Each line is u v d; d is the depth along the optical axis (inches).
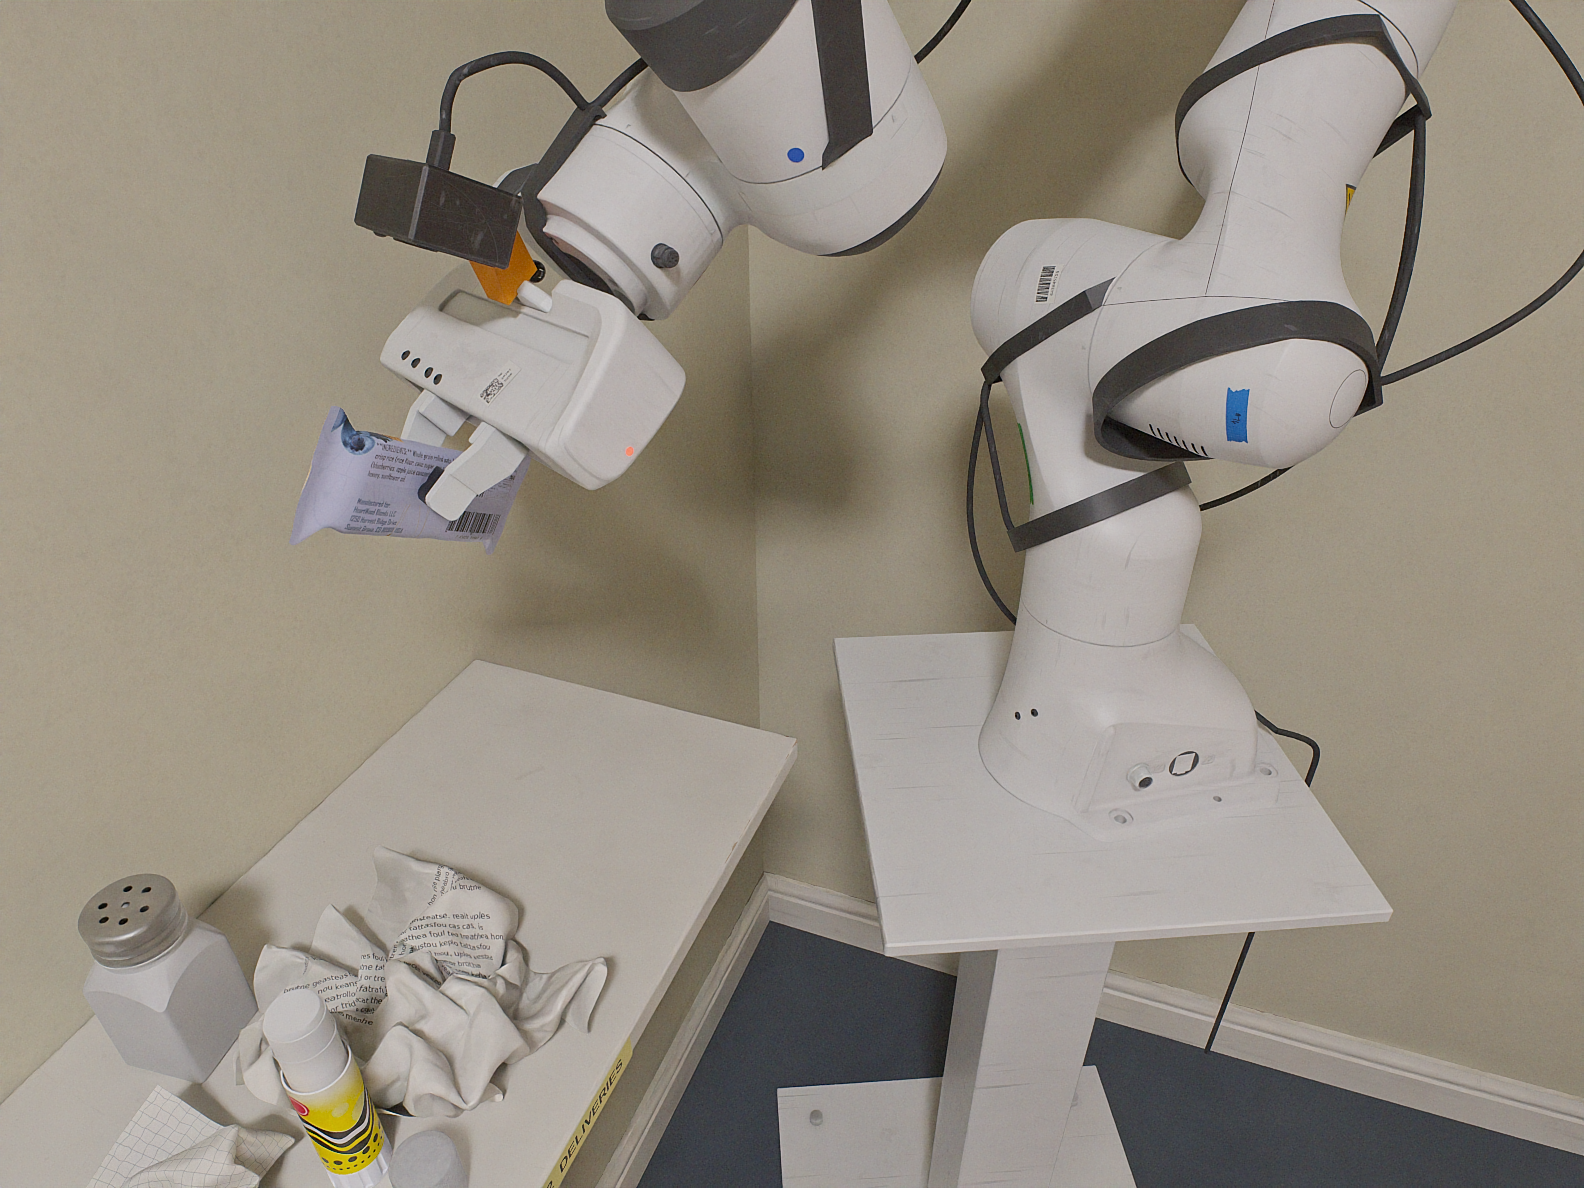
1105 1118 53.24
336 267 22.25
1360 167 22.19
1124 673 26.79
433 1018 17.70
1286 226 20.93
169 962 17.63
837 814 58.71
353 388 23.45
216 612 20.99
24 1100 18.23
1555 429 35.86
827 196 17.32
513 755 26.45
